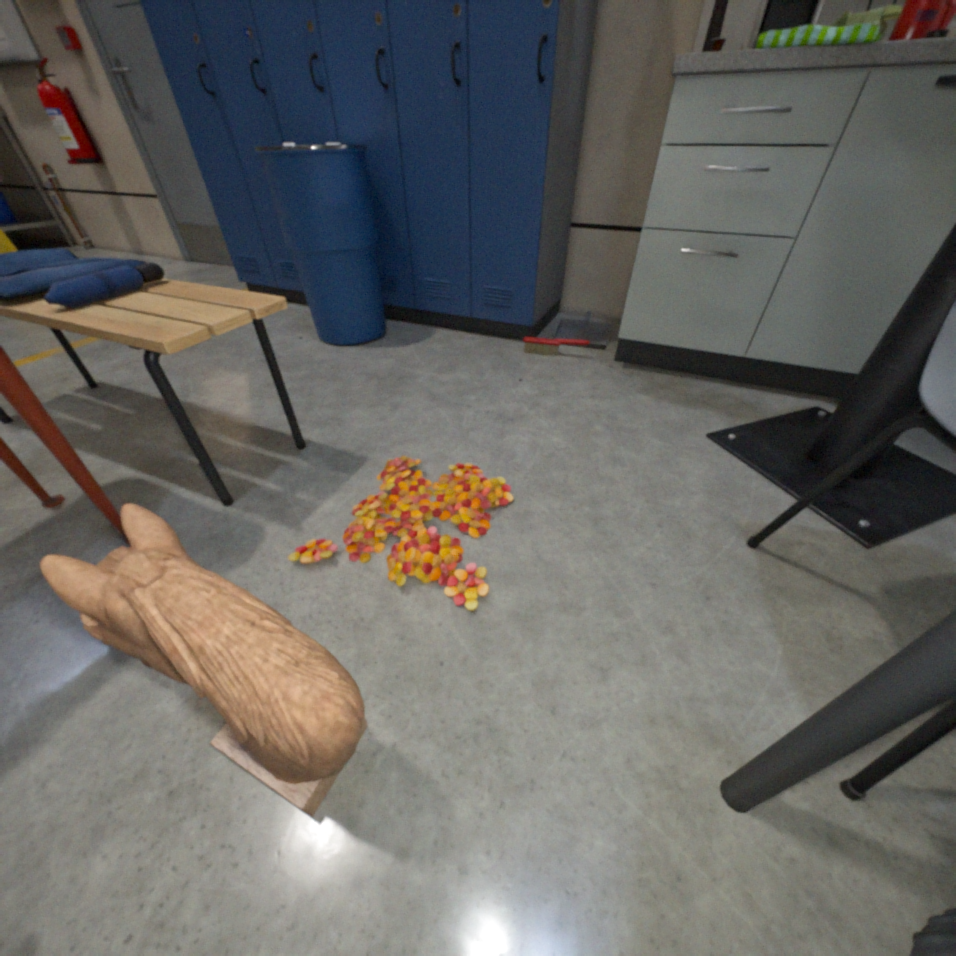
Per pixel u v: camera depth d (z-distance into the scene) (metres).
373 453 1.214
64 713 0.663
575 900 0.501
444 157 1.552
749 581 0.864
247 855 0.532
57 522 0.993
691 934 0.480
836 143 1.077
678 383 1.567
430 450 1.226
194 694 0.686
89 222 3.321
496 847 0.539
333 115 1.625
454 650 0.746
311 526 0.985
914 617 0.800
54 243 3.641
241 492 1.079
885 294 1.210
